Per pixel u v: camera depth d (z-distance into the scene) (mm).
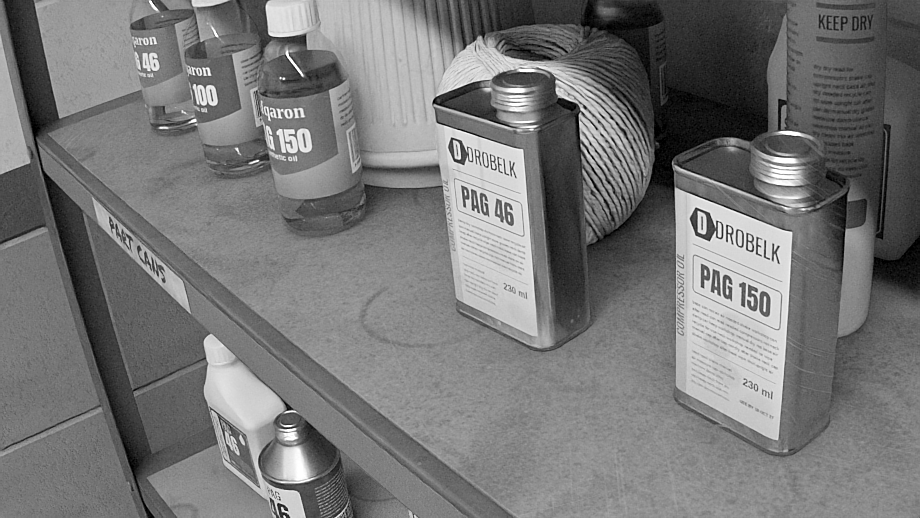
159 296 1137
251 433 936
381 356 509
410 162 646
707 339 422
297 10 574
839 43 413
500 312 509
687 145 690
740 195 380
